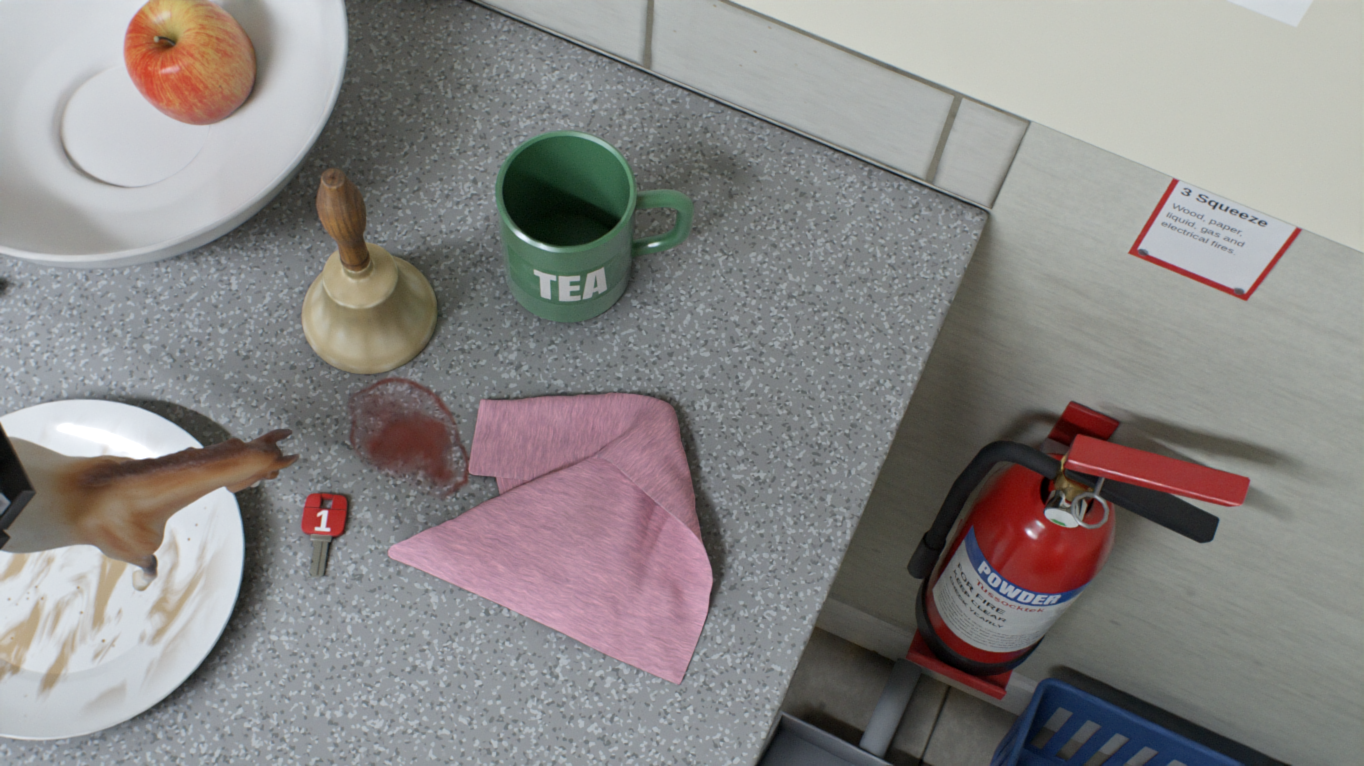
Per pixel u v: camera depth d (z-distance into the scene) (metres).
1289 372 1.133
